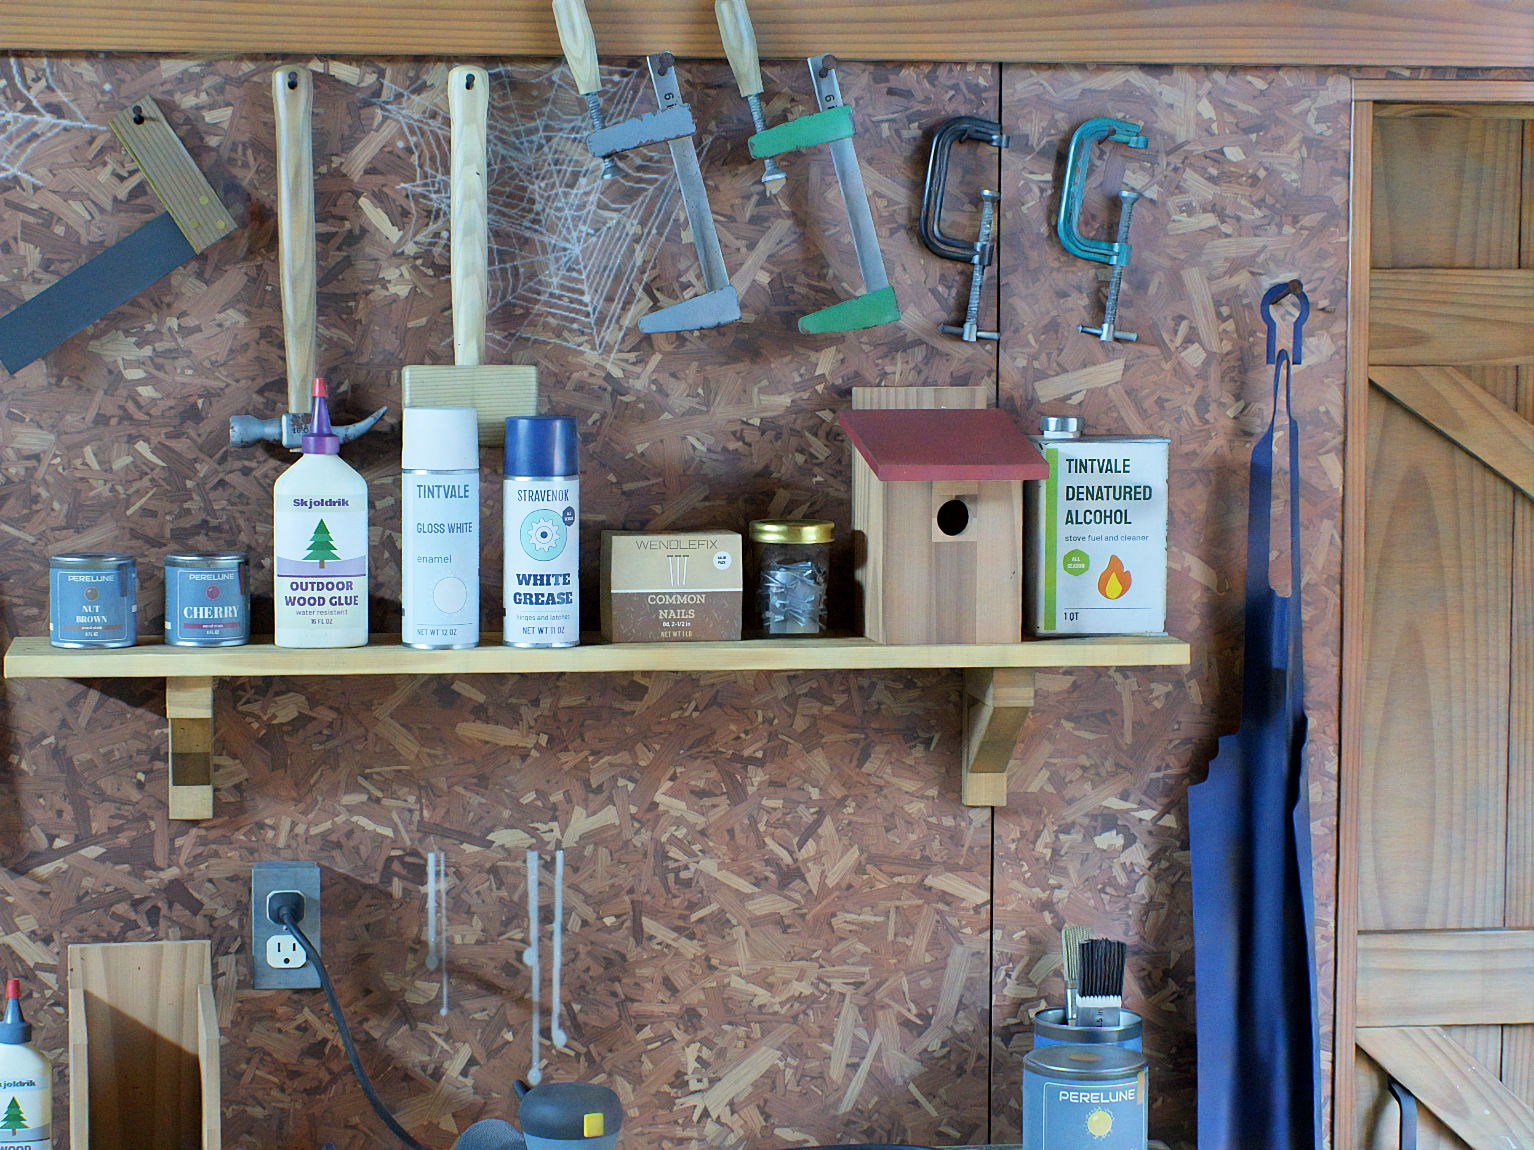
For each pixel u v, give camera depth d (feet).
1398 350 11.422
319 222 10.598
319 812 10.745
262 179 10.564
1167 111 10.926
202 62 10.512
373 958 10.805
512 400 10.540
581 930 10.886
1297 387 11.056
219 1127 10.206
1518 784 11.665
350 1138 10.841
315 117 10.570
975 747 10.834
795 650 10.401
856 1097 11.050
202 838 10.703
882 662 10.440
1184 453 11.023
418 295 10.656
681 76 10.711
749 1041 10.988
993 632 10.531
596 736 10.843
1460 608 11.588
